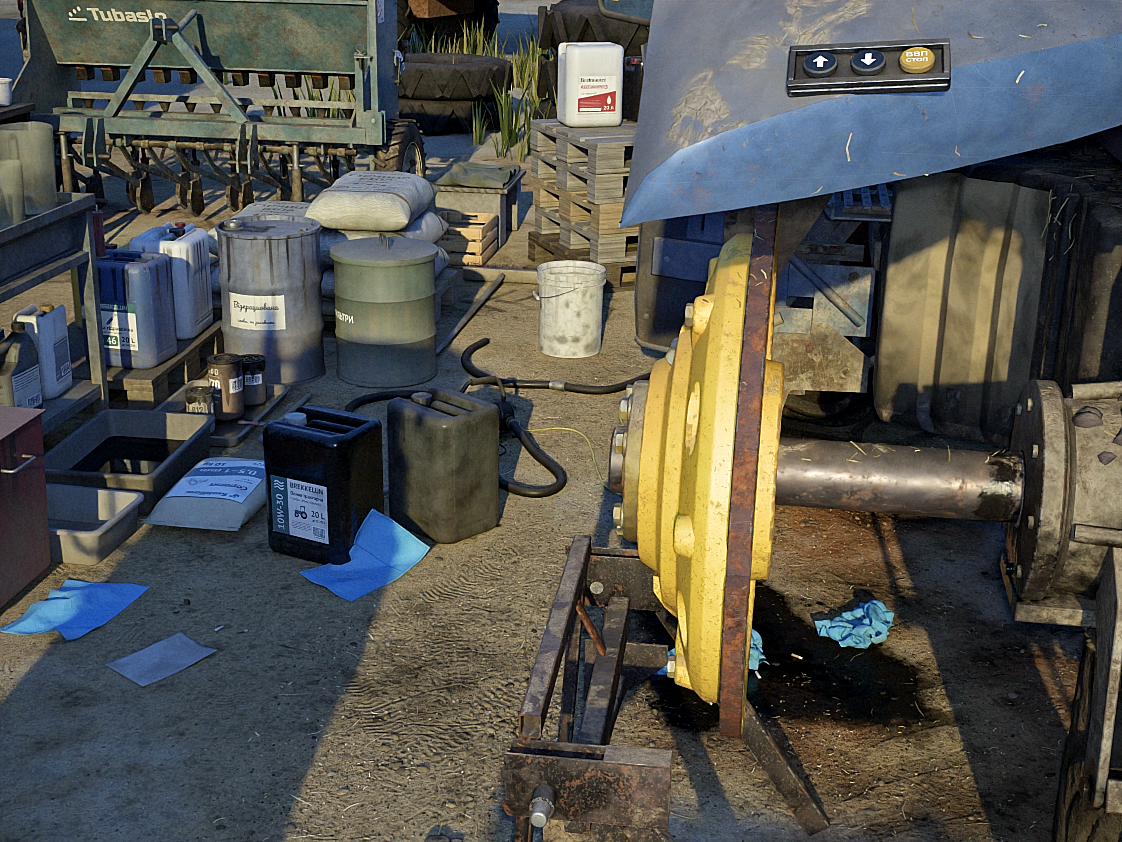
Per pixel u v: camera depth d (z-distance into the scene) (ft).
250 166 24.145
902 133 4.632
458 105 38.011
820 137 4.590
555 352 20.141
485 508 14.447
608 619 9.208
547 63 34.982
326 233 20.518
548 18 34.617
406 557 13.825
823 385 13.218
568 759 7.216
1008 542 8.008
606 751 7.274
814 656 12.310
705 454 6.801
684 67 4.872
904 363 11.972
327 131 24.147
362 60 23.750
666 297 15.443
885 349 12.081
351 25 25.021
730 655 6.851
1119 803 7.113
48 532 13.398
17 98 25.393
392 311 18.484
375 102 23.932
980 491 7.616
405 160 25.910
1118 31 4.565
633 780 7.207
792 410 17.278
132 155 28.173
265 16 25.142
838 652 12.382
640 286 15.591
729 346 6.898
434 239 21.679
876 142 4.640
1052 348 10.005
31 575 13.157
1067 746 8.349
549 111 35.346
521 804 7.338
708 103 4.684
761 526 7.447
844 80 4.509
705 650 7.108
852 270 12.838
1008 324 10.985
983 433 11.425
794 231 11.550
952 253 11.330
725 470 6.752
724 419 6.779
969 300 11.296
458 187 26.011
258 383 17.890
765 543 7.505
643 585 9.456
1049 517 7.197
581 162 23.799
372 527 13.796
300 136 24.249
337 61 25.674
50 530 13.599
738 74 4.723
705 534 6.807
